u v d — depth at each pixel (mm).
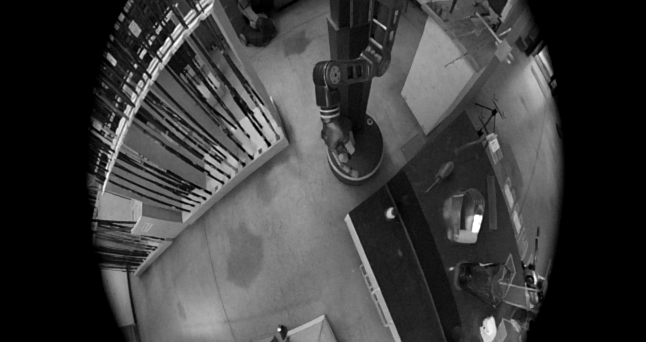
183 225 1455
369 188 1391
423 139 1434
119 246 861
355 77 425
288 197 1461
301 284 1253
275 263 1322
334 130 407
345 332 1098
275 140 1457
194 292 1296
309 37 1998
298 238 1358
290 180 1499
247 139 1506
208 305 1249
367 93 912
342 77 388
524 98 1331
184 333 1141
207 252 1411
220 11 600
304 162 1526
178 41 441
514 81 1449
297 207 1428
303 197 1444
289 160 1551
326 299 1197
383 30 379
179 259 1421
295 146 1580
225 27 632
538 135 1109
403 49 1766
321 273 1261
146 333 1075
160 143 692
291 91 1767
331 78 356
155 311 1218
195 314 1220
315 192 1442
